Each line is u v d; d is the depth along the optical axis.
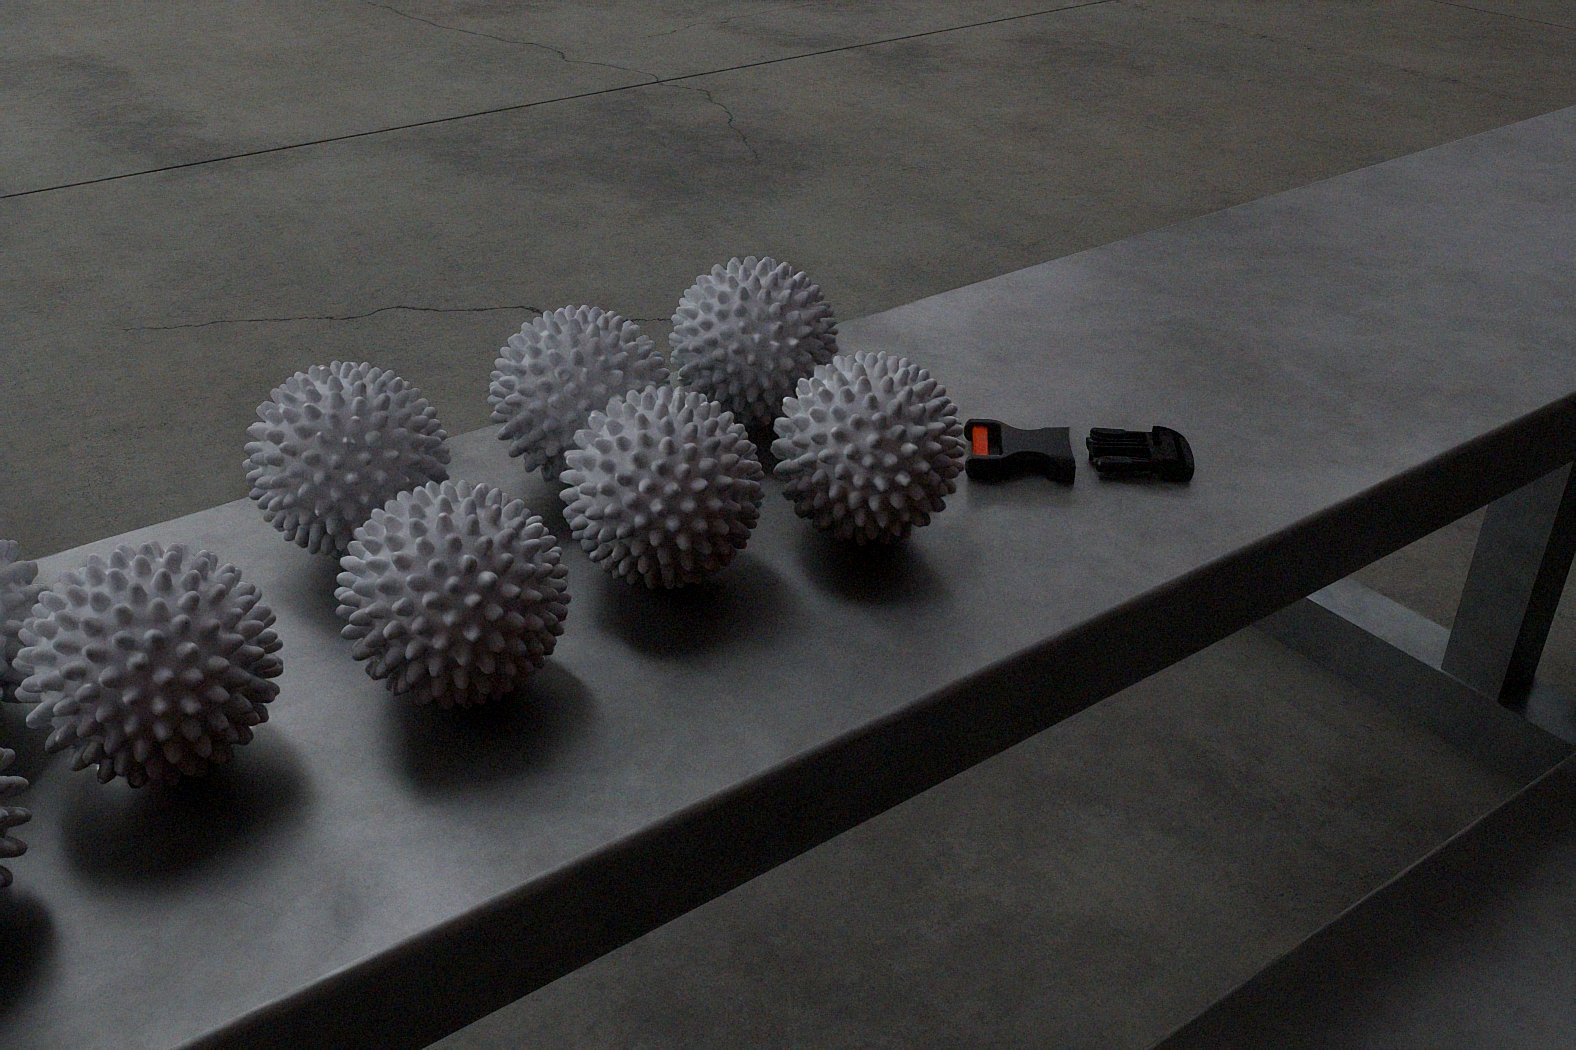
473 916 0.387
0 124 2.331
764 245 1.903
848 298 1.756
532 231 1.942
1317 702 1.104
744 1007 0.860
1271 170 2.166
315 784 0.428
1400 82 2.574
